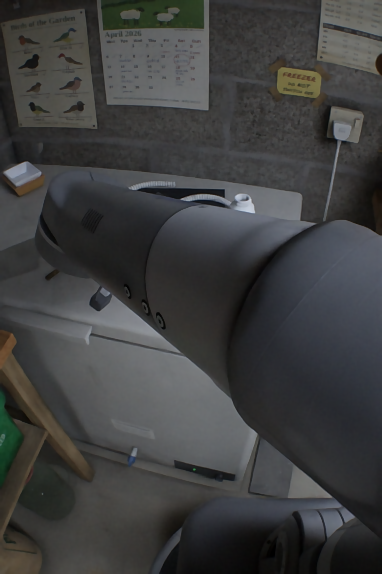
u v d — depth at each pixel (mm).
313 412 104
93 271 253
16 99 1107
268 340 113
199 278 149
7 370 764
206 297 142
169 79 967
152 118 1074
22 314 797
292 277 114
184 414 977
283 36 802
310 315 108
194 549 489
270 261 121
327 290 108
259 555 478
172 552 955
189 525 515
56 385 1073
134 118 1087
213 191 1042
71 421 1276
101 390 1006
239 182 1163
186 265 158
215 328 135
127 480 1349
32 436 953
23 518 1229
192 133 1081
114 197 257
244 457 1110
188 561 477
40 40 932
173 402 942
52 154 1256
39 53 967
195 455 1191
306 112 942
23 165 1114
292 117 965
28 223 979
